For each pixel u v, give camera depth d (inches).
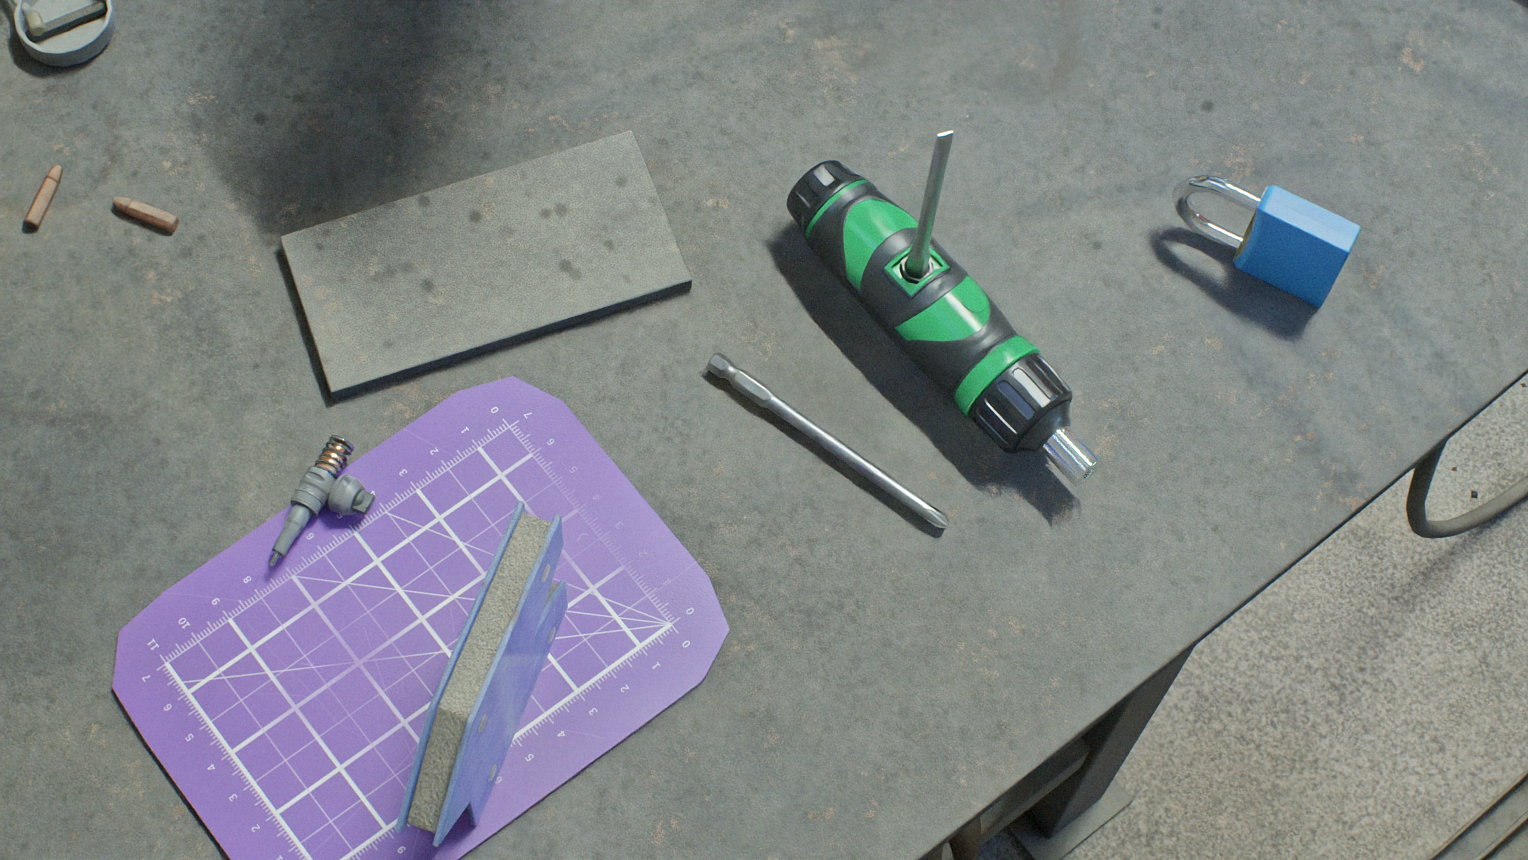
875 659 32.59
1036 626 32.86
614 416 33.85
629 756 31.92
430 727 28.80
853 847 31.54
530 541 29.66
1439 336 34.88
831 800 31.79
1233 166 35.86
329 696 31.96
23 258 34.47
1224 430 34.13
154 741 31.60
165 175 35.10
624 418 33.84
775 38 36.42
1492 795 67.35
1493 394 34.54
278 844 31.13
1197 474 33.85
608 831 31.50
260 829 31.20
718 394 34.04
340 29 36.20
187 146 35.30
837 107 35.98
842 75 36.20
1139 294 34.94
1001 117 36.03
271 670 32.07
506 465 33.38
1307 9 37.05
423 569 32.73
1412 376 34.60
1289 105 36.34
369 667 32.14
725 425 33.86
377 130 35.52
